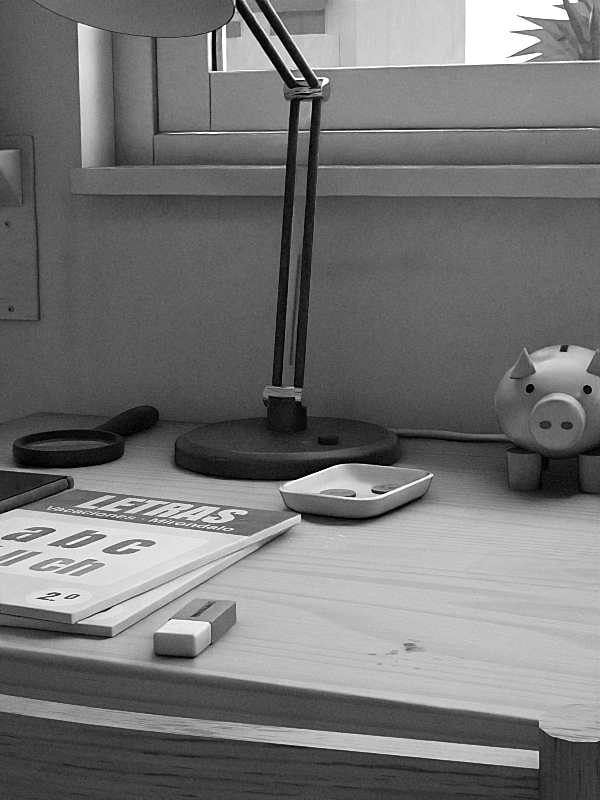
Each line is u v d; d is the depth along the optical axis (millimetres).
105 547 982
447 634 848
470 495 1157
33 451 1271
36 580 913
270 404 1283
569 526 1066
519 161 1365
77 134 1466
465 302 1343
